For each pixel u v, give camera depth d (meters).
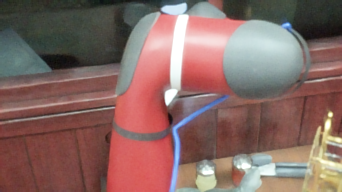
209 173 1.315
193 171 1.445
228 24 0.600
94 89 1.293
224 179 1.413
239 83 0.585
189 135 1.411
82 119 1.294
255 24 0.595
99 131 1.337
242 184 1.072
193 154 1.458
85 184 1.442
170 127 0.664
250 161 1.345
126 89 0.614
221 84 0.596
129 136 0.631
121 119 0.633
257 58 0.570
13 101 1.265
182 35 0.589
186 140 1.420
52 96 1.280
